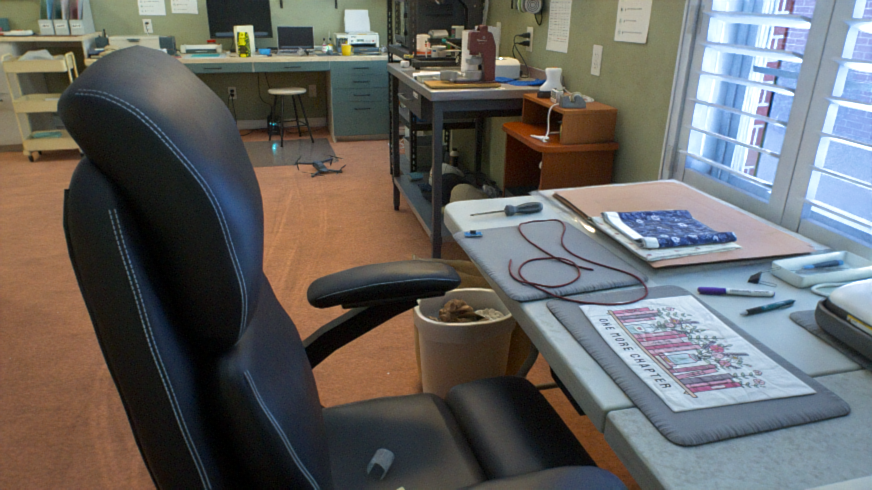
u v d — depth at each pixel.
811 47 1.385
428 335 1.653
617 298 1.128
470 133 4.114
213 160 0.563
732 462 0.746
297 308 2.608
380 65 5.259
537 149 2.235
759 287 1.192
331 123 5.537
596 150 2.257
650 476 0.739
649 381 0.886
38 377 2.128
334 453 1.021
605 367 0.923
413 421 1.096
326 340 1.162
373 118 5.418
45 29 4.921
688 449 0.767
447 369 1.677
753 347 0.975
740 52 1.624
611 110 2.238
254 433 0.611
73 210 0.500
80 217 0.500
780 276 1.224
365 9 5.778
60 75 5.361
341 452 1.023
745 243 1.325
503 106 2.653
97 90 0.504
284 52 5.280
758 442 0.780
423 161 4.173
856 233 1.476
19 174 4.411
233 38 5.591
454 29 3.360
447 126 3.733
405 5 3.725
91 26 5.201
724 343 0.986
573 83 2.620
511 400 1.151
